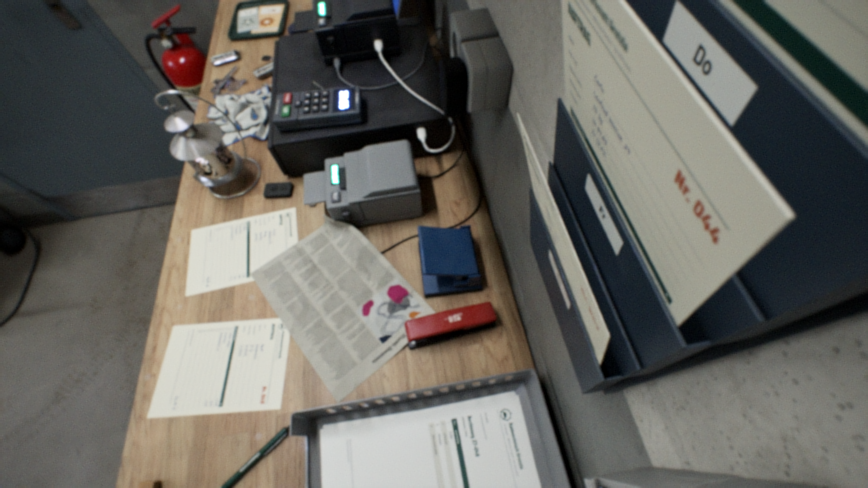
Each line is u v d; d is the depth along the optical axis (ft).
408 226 2.287
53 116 4.688
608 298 0.768
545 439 1.610
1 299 5.732
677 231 0.428
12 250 5.991
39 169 5.361
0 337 5.424
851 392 0.450
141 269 5.863
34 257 6.081
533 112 1.334
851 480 0.467
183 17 3.942
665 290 0.533
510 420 1.716
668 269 0.494
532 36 1.214
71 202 6.027
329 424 1.749
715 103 0.415
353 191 2.094
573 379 1.372
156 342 2.008
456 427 1.713
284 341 1.972
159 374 1.923
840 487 0.482
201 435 1.770
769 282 0.409
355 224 2.259
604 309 0.812
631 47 0.391
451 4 2.416
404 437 1.704
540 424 1.650
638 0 0.508
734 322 0.471
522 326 1.948
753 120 0.371
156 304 2.119
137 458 1.736
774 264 0.395
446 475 1.623
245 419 1.795
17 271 5.966
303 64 2.603
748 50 0.354
